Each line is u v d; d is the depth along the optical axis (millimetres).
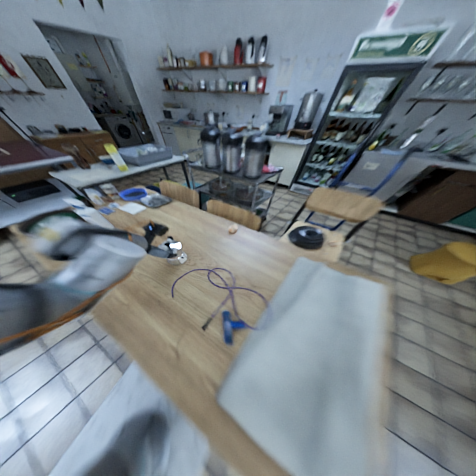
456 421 797
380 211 2262
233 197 1569
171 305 563
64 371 893
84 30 1956
